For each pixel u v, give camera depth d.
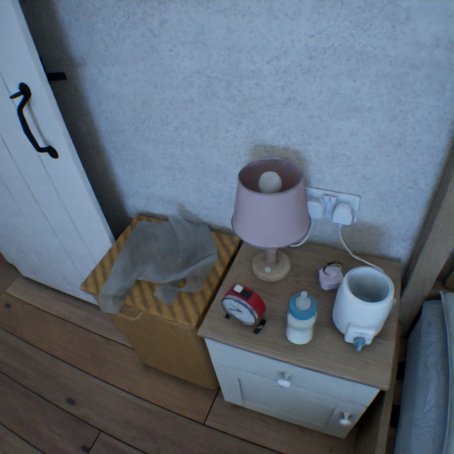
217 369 0.944
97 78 0.865
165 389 1.279
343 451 1.058
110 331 1.485
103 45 0.786
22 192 1.113
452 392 0.599
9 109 0.833
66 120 1.023
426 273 0.798
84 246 1.201
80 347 1.435
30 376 1.345
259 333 0.788
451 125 0.620
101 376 1.333
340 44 0.601
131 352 1.404
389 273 0.869
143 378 1.317
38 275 1.636
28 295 1.667
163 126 0.903
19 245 1.464
